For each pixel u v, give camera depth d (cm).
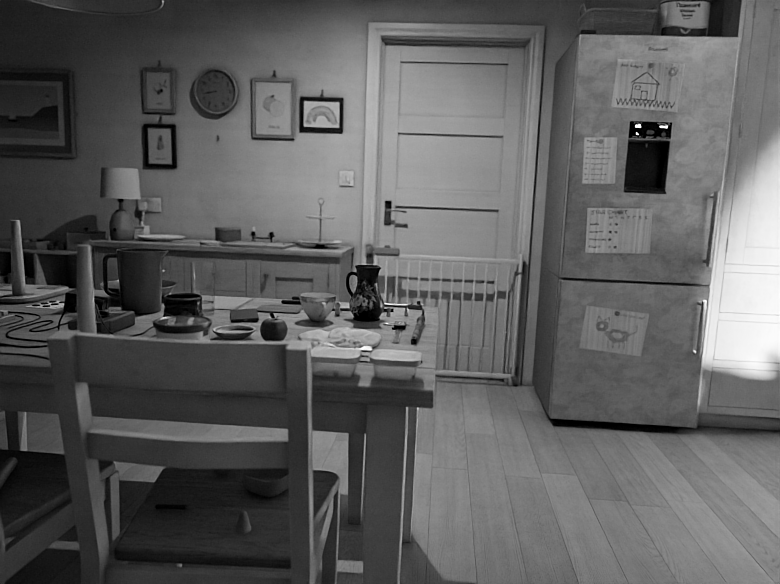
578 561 193.0
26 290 190.0
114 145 377.6
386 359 114.3
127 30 366.9
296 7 357.6
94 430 101.0
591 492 240.1
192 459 98.7
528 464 263.8
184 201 379.3
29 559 118.7
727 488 248.2
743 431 313.9
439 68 365.3
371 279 170.2
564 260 297.5
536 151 359.1
